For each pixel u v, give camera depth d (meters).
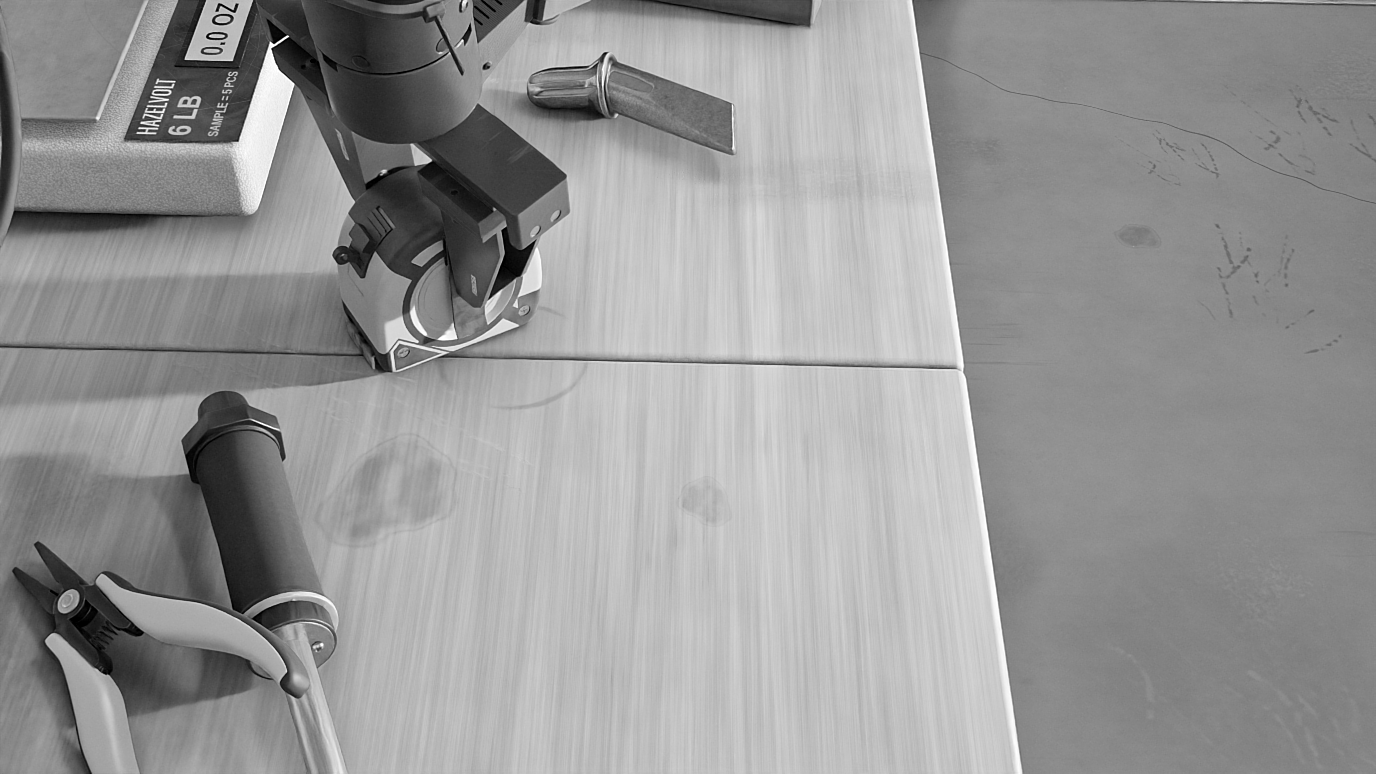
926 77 2.459
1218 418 1.997
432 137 0.644
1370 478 1.936
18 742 0.612
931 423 0.729
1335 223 2.248
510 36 0.666
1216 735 1.695
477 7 0.661
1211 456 1.955
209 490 0.660
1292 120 2.403
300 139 0.857
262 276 0.786
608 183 0.837
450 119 0.642
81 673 0.614
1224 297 2.144
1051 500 1.904
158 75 0.810
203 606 0.608
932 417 0.731
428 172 0.650
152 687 0.629
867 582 0.669
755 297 0.782
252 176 0.790
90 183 0.787
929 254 0.805
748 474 0.707
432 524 0.685
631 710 0.625
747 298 0.781
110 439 0.714
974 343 2.078
